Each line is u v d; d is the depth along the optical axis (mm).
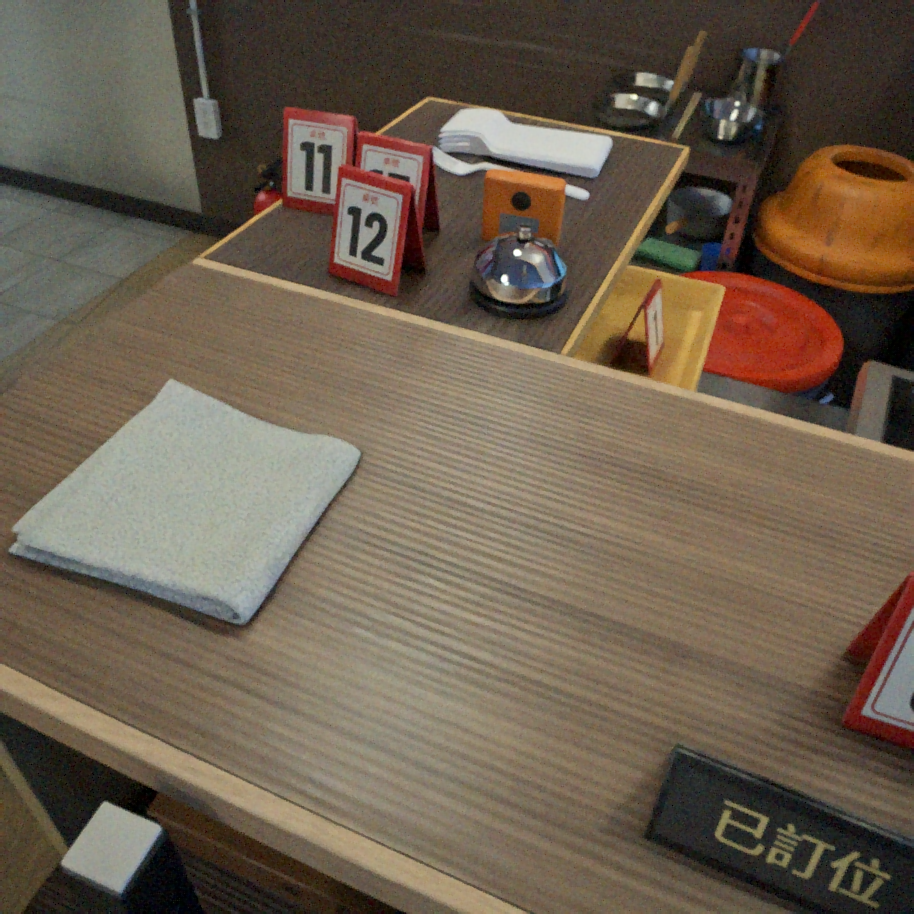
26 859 1410
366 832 360
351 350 632
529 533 497
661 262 2044
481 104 2395
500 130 939
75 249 3008
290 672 419
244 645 430
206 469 514
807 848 333
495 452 551
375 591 460
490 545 489
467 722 402
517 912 337
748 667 431
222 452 526
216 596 429
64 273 2878
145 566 448
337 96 2562
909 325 2102
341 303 682
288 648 429
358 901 647
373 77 2477
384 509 507
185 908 400
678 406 596
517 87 2323
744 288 1904
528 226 664
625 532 501
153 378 596
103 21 2734
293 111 766
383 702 408
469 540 491
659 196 865
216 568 449
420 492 520
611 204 844
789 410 1144
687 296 1082
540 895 343
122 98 2897
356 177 668
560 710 408
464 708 407
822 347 1730
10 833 1441
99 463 507
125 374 599
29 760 611
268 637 434
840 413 1144
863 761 393
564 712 408
